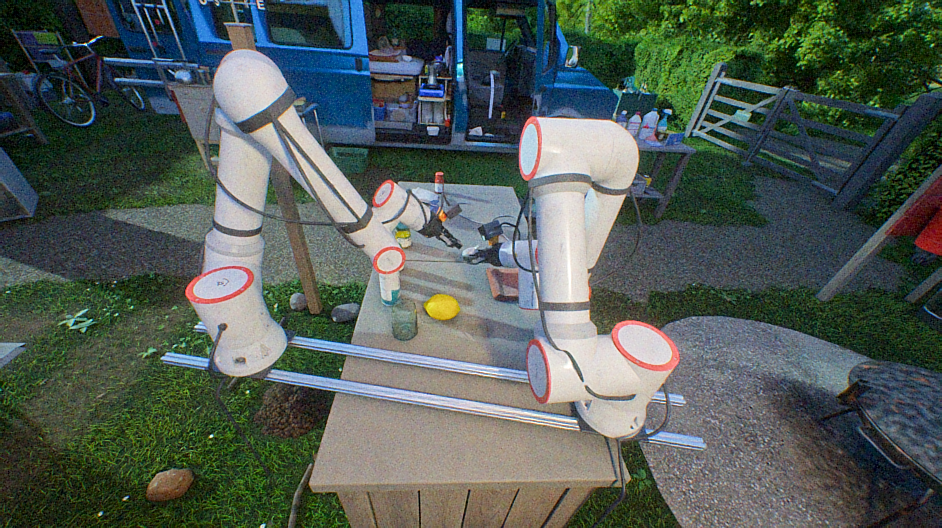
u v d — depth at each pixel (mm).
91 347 1764
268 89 518
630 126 3276
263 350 745
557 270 589
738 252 3032
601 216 711
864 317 2396
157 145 4239
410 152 4482
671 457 1495
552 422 696
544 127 577
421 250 1221
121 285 2157
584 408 694
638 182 3293
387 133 4099
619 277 2594
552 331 581
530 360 645
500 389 774
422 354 840
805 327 2267
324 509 1248
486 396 757
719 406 1722
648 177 3545
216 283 662
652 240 3107
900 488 1452
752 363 1972
